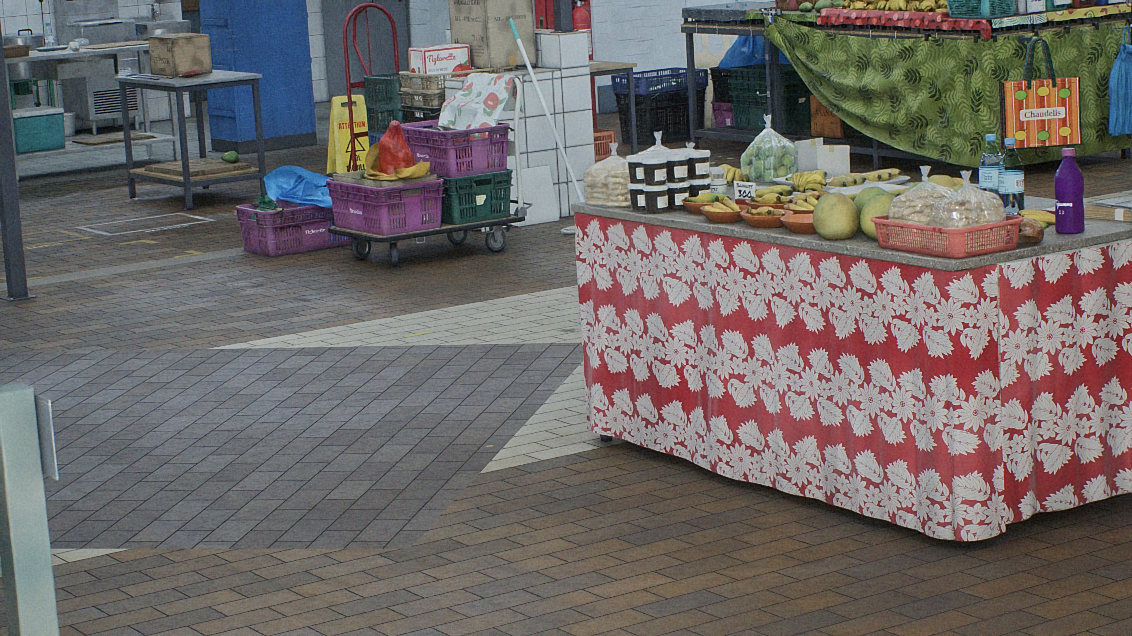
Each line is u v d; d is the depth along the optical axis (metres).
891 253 7.157
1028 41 14.450
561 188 14.105
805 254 7.502
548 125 14.003
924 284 7.061
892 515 7.321
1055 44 14.680
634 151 14.776
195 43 15.749
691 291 8.047
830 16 15.536
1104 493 7.398
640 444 8.392
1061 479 7.290
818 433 7.576
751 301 7.772
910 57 14.931
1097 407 7.331
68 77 17.435
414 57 14.001
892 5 15.134
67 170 17.931
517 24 14.047
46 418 2.979
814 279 7.484
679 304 8.105
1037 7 14.608
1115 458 7.429
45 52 17.539
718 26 16.519
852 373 7.393
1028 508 7.228
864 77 15.330
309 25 21.930
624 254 8.332
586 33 14.067
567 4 14.043
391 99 14.602
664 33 19.930
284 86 18.422
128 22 20.374
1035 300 7.139
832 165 8.785
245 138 18.298
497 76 13.060
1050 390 7.223
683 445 8.222
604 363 8.504
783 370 7.665
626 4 19.689
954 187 7.447
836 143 16.007
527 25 14.085
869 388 7.333
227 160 15.756
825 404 7.517
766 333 7.732
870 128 15.375
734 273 7.819
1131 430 7.427
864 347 7.328
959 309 6.978
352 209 12.808
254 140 18.341
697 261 7.986
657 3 19.855
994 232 7.037
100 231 14.674
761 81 16.650
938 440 7.090
